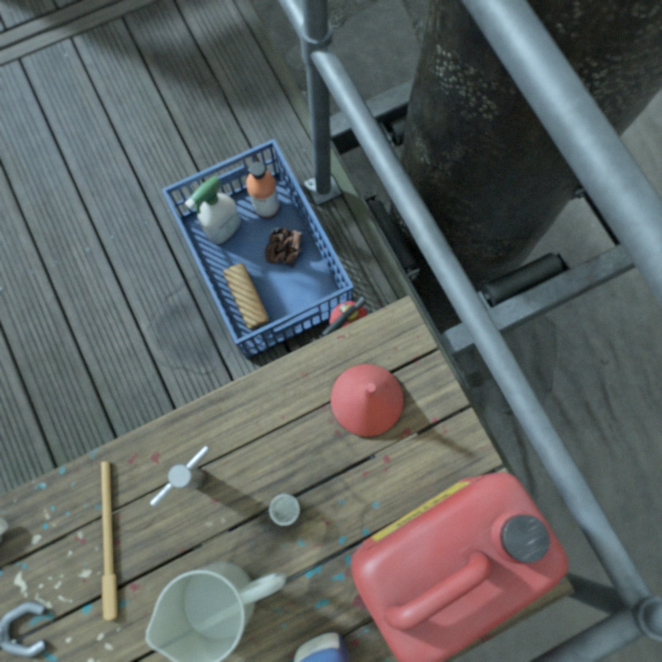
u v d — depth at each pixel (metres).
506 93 1.006
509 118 1.056
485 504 0.789
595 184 0.521
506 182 1.245
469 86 1.047
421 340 1.032
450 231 1.512
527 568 0.771
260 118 1.714
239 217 1.608
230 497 0.975
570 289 1.637
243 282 1.549
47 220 1.646
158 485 0.980
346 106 1.084
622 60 0.883
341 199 1.657
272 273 1.603
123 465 0.987
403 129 1.781
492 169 1.213
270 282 1.597
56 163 1.685
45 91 1.737
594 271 1.648
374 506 0.971
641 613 0.873
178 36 1.775
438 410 1.005
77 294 1.599
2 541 0.961
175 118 1.714
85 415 1.527
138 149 1.693
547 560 0.773
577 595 1.112
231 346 1.565
